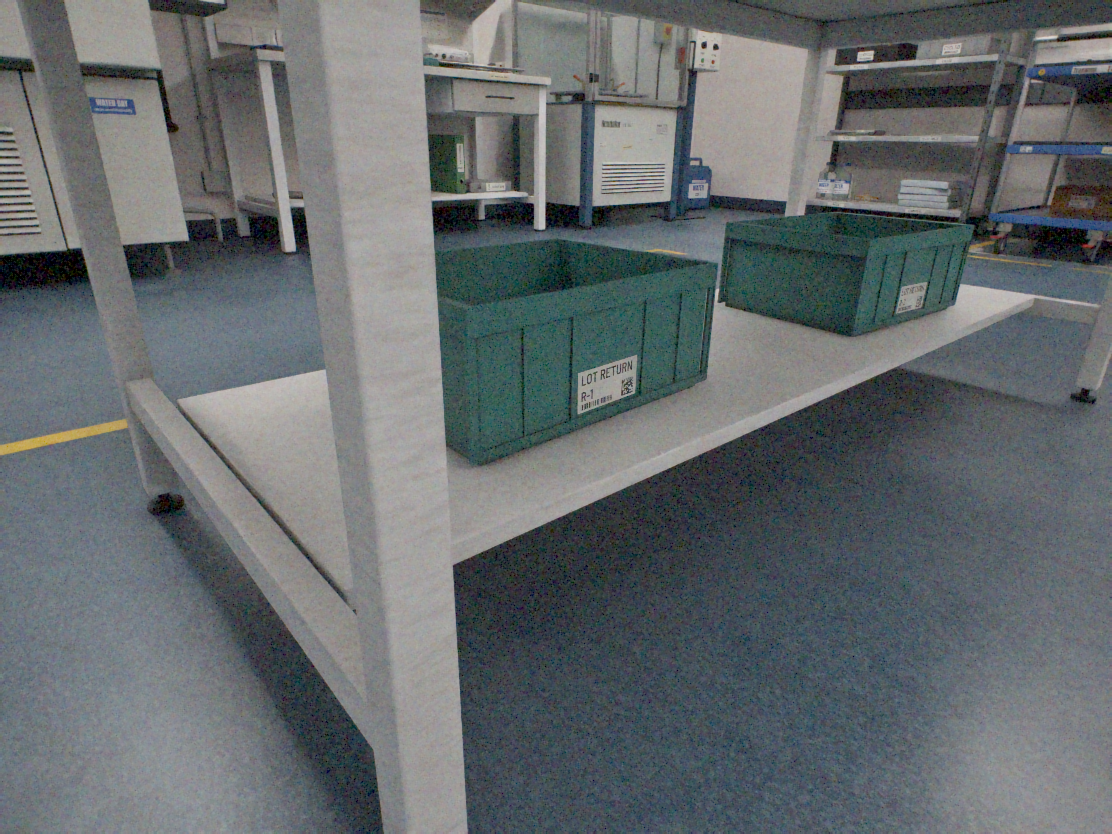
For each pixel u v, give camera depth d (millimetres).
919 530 978
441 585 341
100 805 559
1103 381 1621
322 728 633
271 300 2253
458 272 936
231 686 680
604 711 658
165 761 598
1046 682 706
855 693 686
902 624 786
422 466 310
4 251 2220
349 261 259
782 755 615
